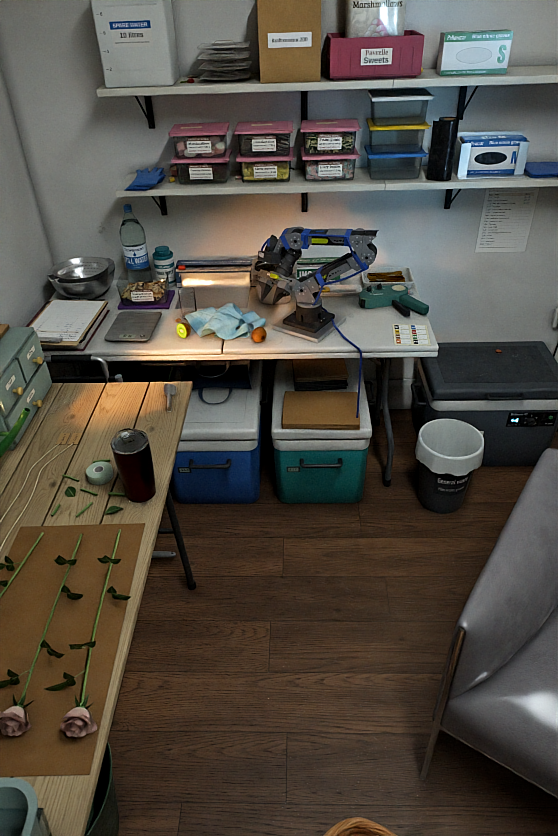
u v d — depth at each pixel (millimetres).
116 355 2146
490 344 2698
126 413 1795
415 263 2594
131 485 1450
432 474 2342
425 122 2121
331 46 1929
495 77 1958
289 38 1921
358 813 1607
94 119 2279
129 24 1913
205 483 2471
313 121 2189
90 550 1373
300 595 2166
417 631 2036
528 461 2653
